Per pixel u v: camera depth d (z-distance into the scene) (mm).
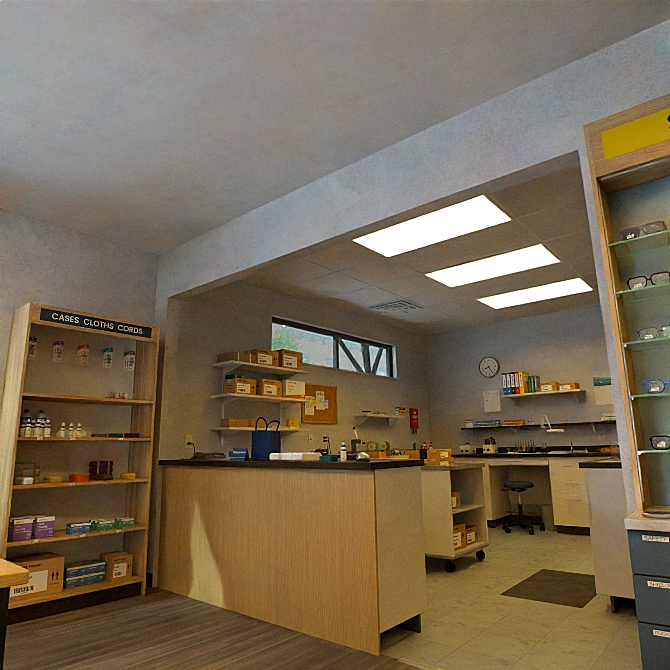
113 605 3320
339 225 3074
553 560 4391
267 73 2319
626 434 1901
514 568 4153
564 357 6500
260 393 4865
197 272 4024
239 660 2440
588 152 1963
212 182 3276
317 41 2137
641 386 1873
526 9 1983
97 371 3883
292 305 5722
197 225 3906
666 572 1428
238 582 3204
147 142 2826
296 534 2949
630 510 1851
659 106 1817
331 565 2749
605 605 3129
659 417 1819
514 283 5462
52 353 3647
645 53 2066
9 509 3004
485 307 6409
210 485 3543
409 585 2761
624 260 1980
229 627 2901
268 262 3501
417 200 2721
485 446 6533
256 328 5249
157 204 3554
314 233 3208
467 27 2072
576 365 6387
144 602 3387
